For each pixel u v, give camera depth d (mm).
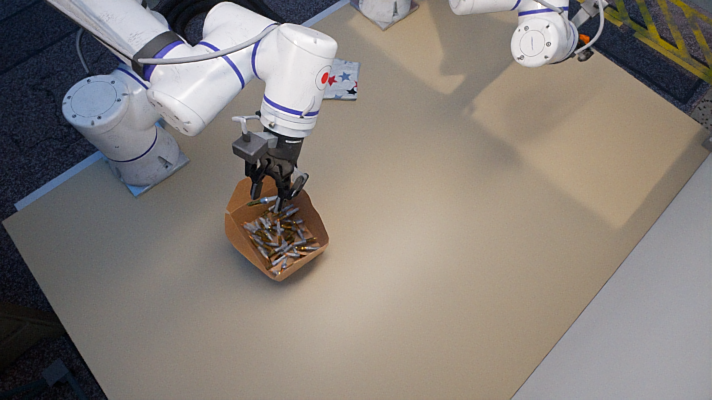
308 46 618
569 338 1014
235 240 975
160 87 606
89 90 973
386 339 1049
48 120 2145
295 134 698
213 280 1096
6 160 2040
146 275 1095
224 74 644
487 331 1066
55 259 1103
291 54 626
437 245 1158
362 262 1130
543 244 1170
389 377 1012
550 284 1122
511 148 1298
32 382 1474
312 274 1112
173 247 1129
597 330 913
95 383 1642
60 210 1161
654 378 599
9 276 1805
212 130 1288
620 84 1423
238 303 1073
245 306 1071
